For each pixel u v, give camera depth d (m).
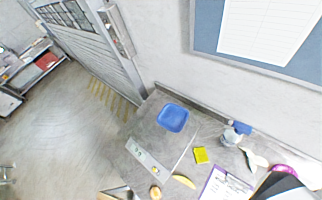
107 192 0.753
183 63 0.544
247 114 0.511
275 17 0.214
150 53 0.660
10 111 2.924
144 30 0.546
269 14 0.217
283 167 0.465
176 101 0.837
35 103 2.957
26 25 2.885
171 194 0.558
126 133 0.808
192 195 0.533
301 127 0.369
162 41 0.524
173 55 0.548
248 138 0.594
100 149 1.746
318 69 0.221
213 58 0.393
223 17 0.279
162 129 0.690
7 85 3.109
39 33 3.167
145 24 0.511
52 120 2.401
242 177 0.516
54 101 2.750
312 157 0.420
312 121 0.327
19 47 2.974
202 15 0.310
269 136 0.509
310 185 0.422
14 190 1.736
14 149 2.257
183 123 0.542
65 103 2.584
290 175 0.210
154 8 0.418
